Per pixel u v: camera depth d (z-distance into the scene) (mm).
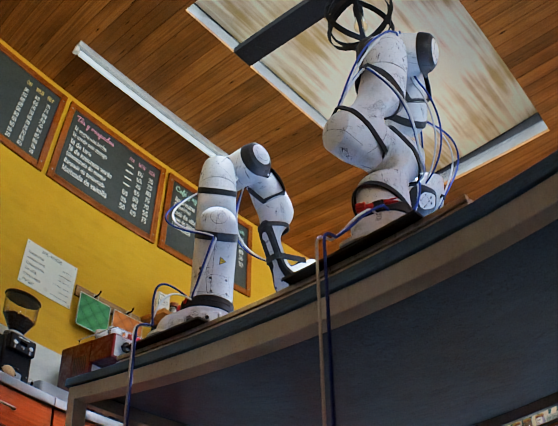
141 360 1191
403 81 1347
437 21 3009
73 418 1264
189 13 2793
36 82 2972
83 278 2564
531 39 2835
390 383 1278
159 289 2935
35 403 1423
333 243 4100
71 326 2333
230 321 1068
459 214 844
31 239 2432
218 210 1456
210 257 1407
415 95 1530
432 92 3313
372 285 894
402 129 1533
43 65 3030
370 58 1374
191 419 1494
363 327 1043
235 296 3388
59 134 2936
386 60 1351
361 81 1361
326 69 3197
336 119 1234
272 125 3291
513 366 1285
